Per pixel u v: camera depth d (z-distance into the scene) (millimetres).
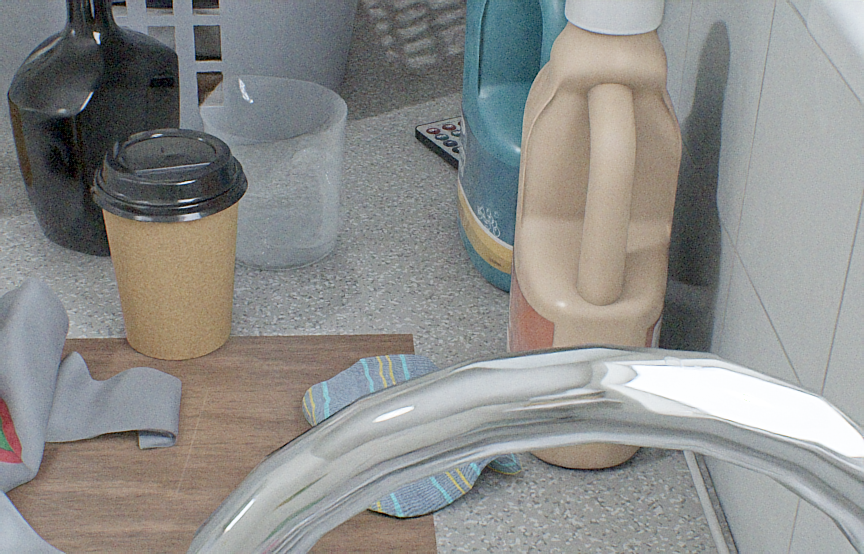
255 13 1124
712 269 857
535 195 833
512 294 876
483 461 834
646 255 830
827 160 665
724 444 335
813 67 682
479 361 335
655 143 814
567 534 818
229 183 903
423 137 1210
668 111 806
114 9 1221
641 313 811
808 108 690
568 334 814
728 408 332
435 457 331
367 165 1181
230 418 896
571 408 328
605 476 861
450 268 1052
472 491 846
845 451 342
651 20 775
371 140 1219
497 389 329
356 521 821
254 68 1155
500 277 1018
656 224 840
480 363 334
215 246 911
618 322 807
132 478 846
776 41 736
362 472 333
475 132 1005
